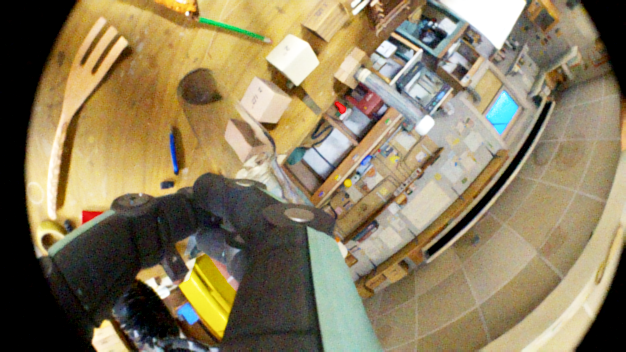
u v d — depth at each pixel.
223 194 0.077
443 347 0.757
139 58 0.104
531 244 0.761
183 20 0.116
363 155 1.666
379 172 2.225
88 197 0.109
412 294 1.708
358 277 2.493
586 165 0.396
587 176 0.366
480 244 1.390
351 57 0.422
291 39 0.250
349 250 2.499
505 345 0.299
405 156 2.085
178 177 0.291
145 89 0.137
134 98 0.130
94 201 0.124
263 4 0.175
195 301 1.050
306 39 0.289
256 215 0.058
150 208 0.053
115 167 0.149
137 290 0.197
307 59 0.271
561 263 0.370
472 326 0.724
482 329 0.627
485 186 1.578
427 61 1.862
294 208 0.060
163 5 0.081
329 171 2.486
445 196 1.977
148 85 0.138
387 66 2.057
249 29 0.196
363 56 0.410
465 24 1.110
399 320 1.459
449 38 1.241
